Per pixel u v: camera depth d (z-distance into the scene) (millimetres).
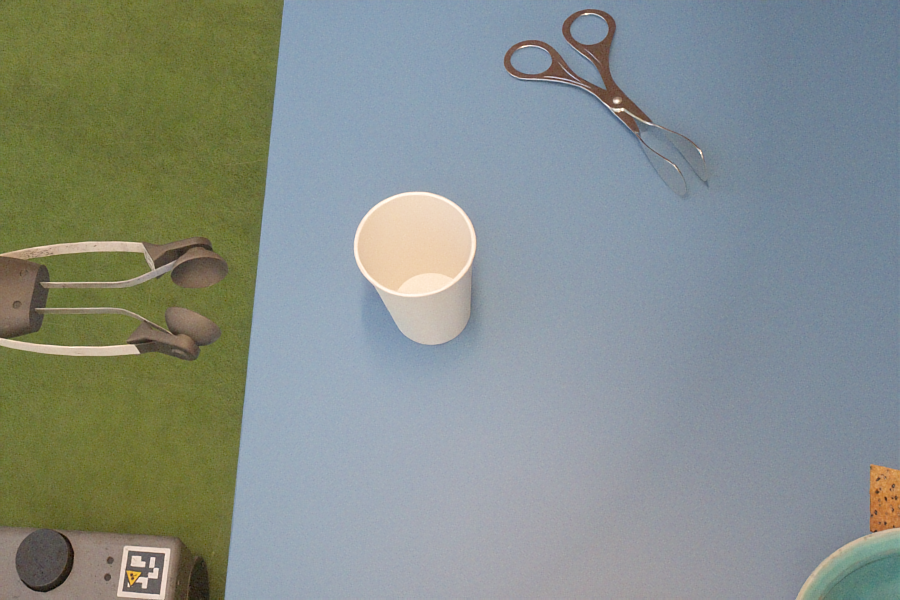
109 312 864
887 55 1032
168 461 1760
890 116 1000
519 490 917
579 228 1025
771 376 911
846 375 895
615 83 1083
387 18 1215
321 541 939
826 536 839
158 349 837
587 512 894
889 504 837
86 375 1881
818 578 735
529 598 872
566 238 1023
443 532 916
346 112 1164
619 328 965
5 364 1935
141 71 2208
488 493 922
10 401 1894
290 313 1059
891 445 860
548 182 1058
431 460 949
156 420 1802
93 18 2322
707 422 905
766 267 959
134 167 2086
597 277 995
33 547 1559
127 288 1950
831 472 861
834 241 955
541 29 1153
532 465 925
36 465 1818
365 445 972
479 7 1189
